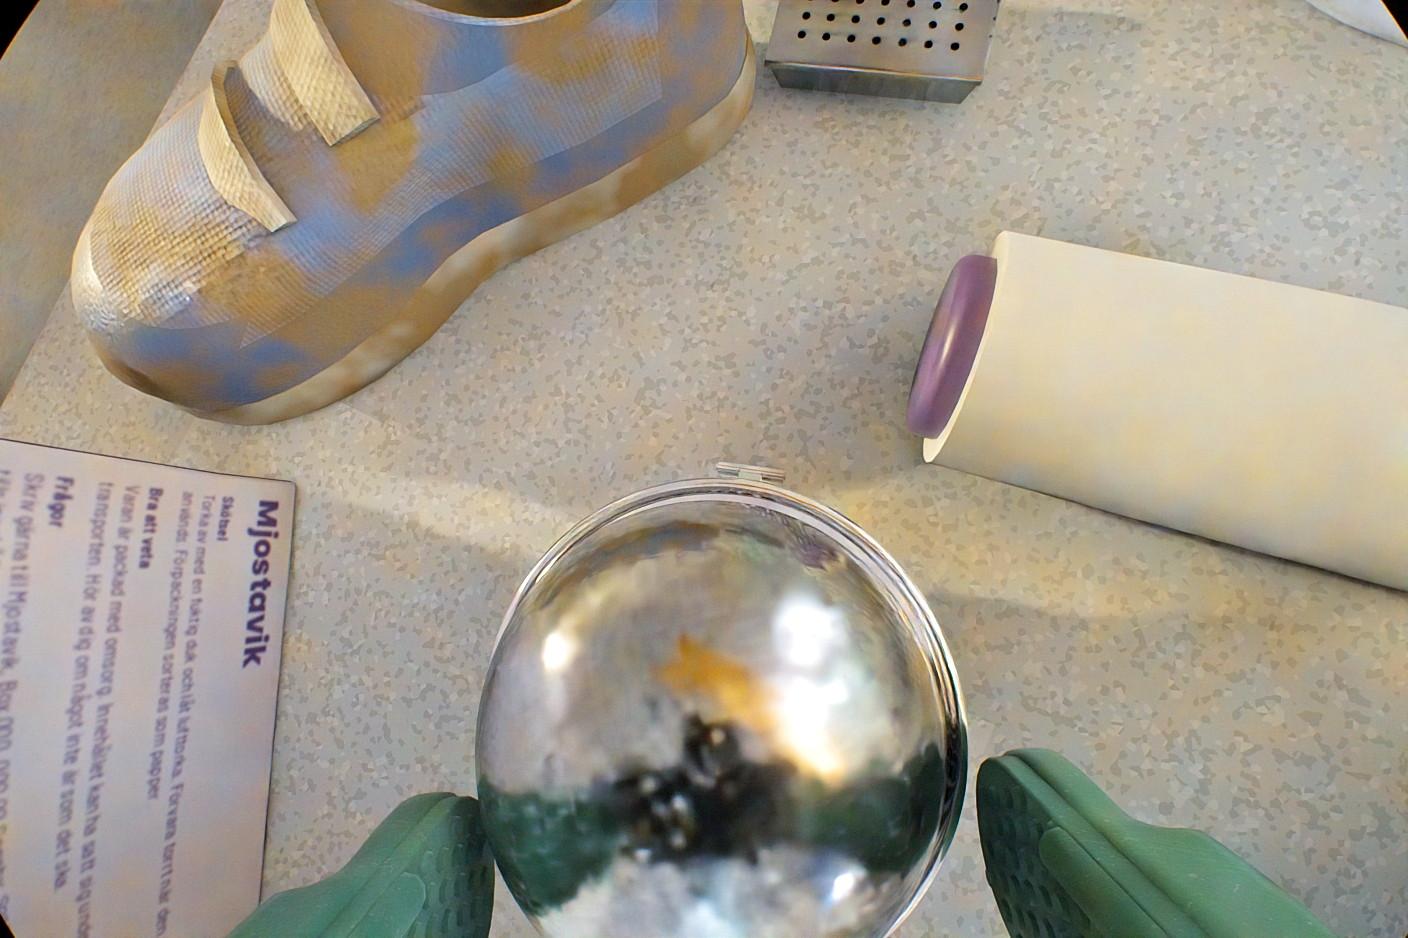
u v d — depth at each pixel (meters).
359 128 0.108
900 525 0.137
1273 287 0.096
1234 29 0.141
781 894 0.069
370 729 0.150
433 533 0.154
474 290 0.162
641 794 0.070
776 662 0.074
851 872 0.071
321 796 0.149
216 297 0.122
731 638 0.075
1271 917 0.055
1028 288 0.097
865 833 0.072
